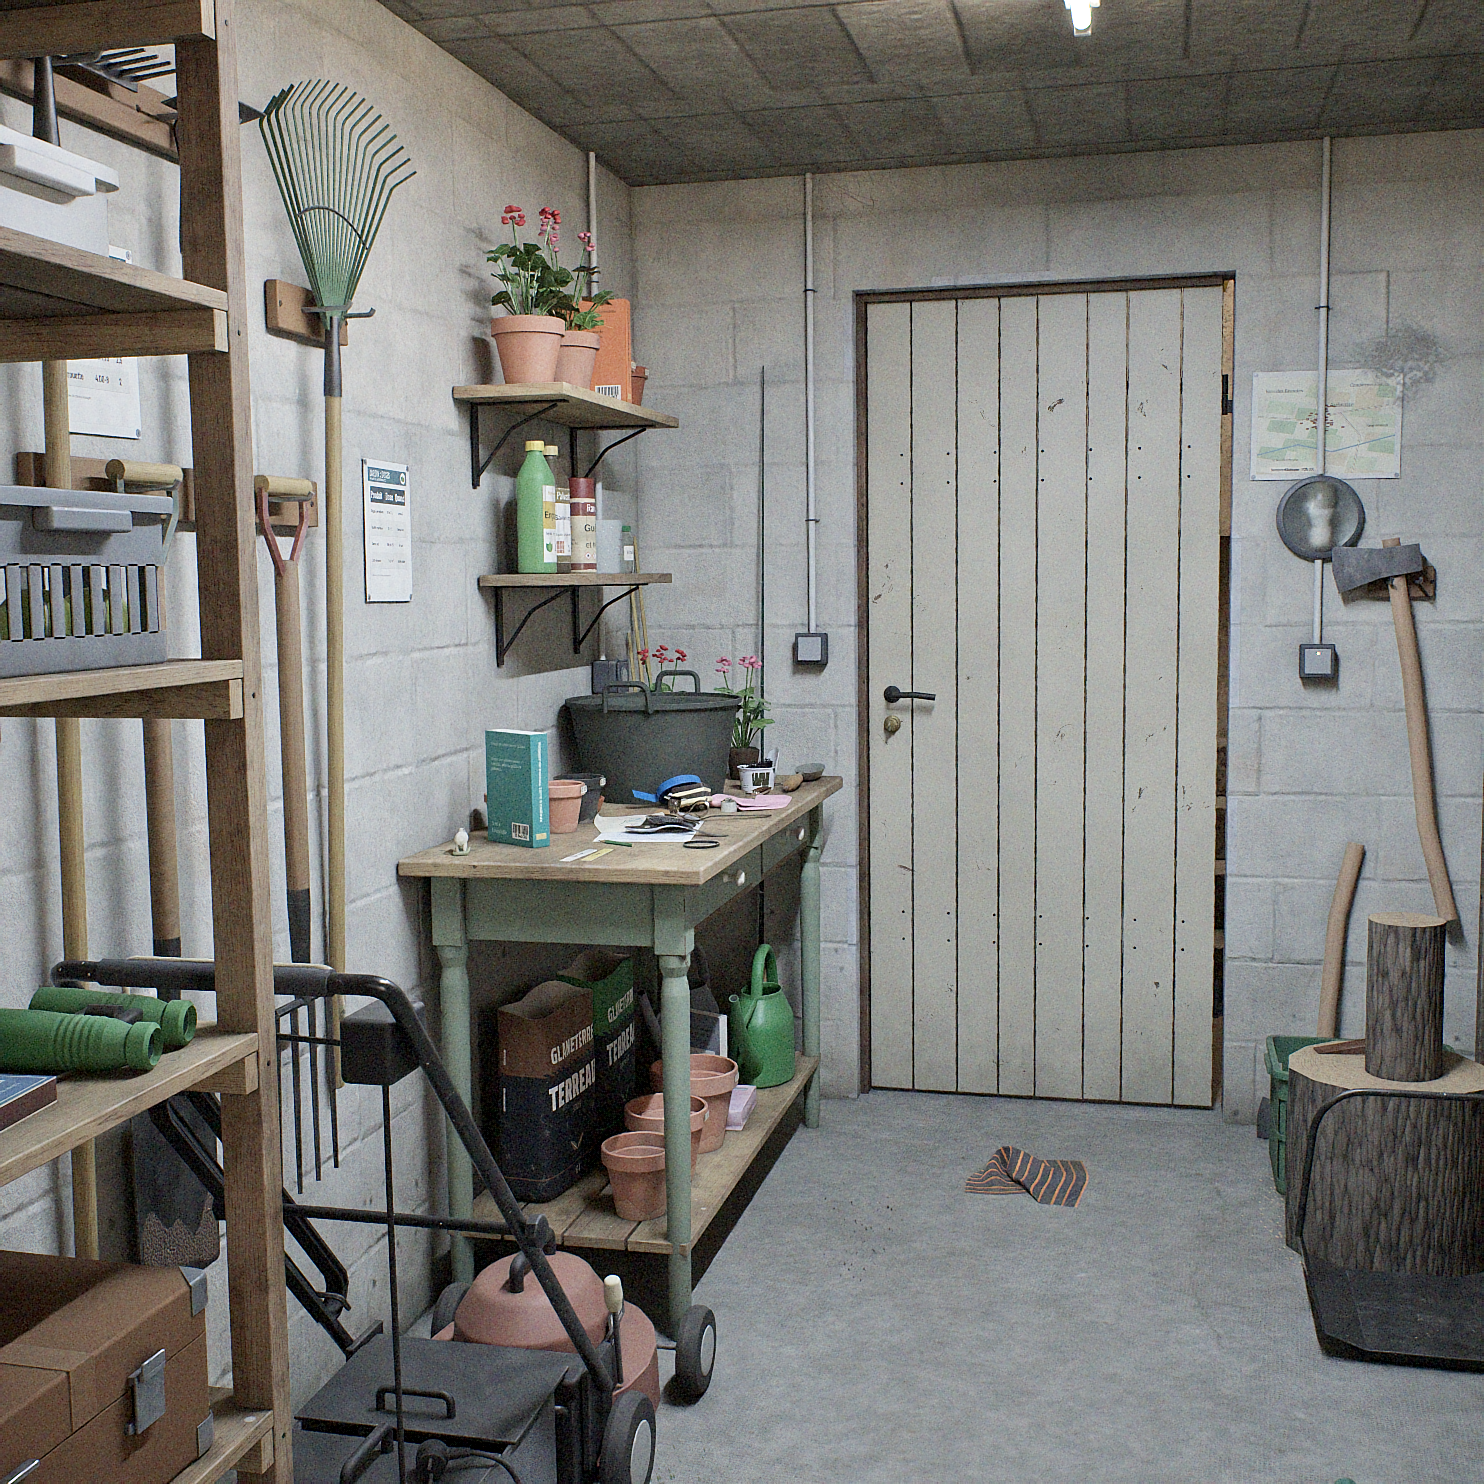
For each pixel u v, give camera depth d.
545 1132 3.091
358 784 2.781
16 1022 1.483
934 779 4.222
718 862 2.888
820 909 4.245
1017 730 4.162
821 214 4.074
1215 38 3.063
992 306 4.078
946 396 4.124
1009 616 4.140
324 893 2.667
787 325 4.121
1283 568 3.901
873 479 4.186
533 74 3.231
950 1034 4.275
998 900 4.233
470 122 3.198
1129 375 4.018
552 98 3.394
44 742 1.991
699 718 3.554
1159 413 4.010
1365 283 3.799
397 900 2.923
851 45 3.077
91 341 1.565
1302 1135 3.245
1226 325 6.004
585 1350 2.260
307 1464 2.090
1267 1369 2.807
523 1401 2.224
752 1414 2.677
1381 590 3.834
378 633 2.846
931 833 4.237
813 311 4.103
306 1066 2.621
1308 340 3.839
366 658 2.805
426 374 3.018
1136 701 4.087
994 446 4.109
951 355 4.112
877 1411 2.682
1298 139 3.792
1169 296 3.979
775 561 4.182
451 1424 2.169
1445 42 3.103
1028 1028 4.227
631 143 3.755
